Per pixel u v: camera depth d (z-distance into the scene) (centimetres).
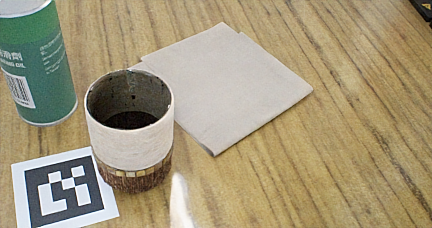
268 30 59.5
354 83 54.2
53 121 43.9
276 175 43.3
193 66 52.2
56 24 37.4
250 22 60.3
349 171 44.7
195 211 39.6
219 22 59.5
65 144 42.9
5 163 40.6
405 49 60.4
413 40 62.1
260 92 50.4
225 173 42.8
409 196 43.4
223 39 56.7
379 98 52.8
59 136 43.5
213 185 41.7
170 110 34.5
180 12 60.0
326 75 54.6
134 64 51.9
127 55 52.8
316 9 64.5
